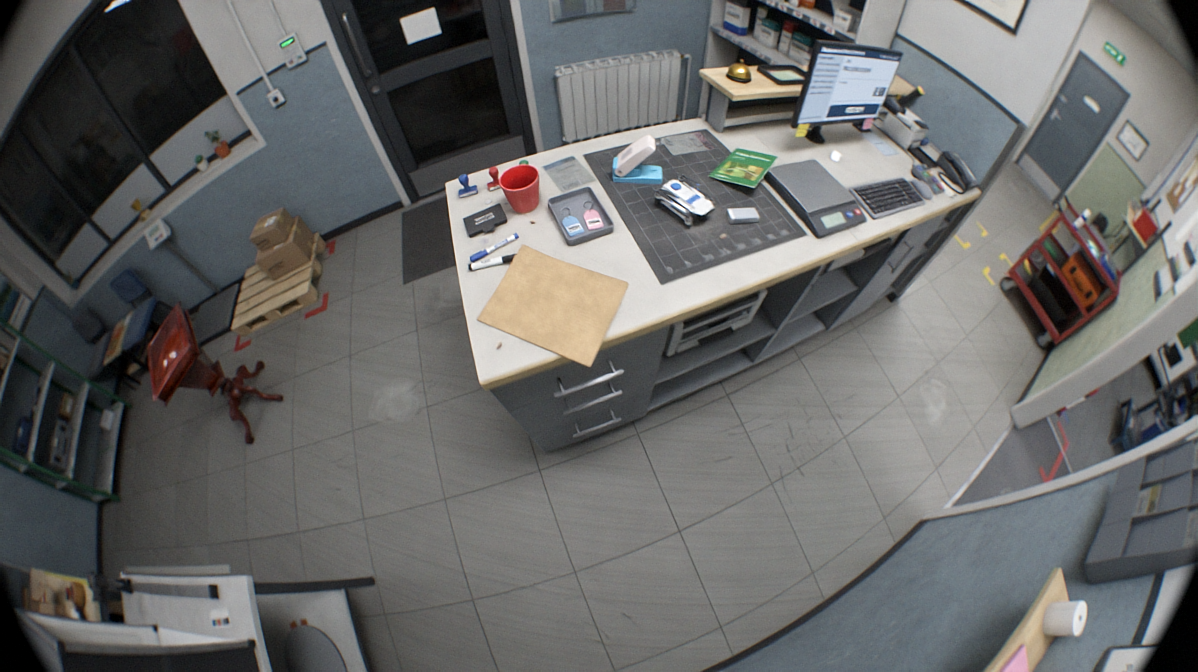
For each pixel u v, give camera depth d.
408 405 1.654
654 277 0.835
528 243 0.910
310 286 1.983
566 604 1.182
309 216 2.115
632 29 1.951
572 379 0.891
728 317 1.189
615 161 0.991
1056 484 0.508
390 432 1.581
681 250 0.868
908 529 1.160
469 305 0.822
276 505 1.350
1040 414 1.093
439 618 1.137
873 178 1.025
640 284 0.826
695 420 1.559
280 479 1.427
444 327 1.878
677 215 0.931
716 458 1.464
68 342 1.111
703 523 1.325
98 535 0.885
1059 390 0.962
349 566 1.229
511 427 1.587
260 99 1.358
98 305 1.358
